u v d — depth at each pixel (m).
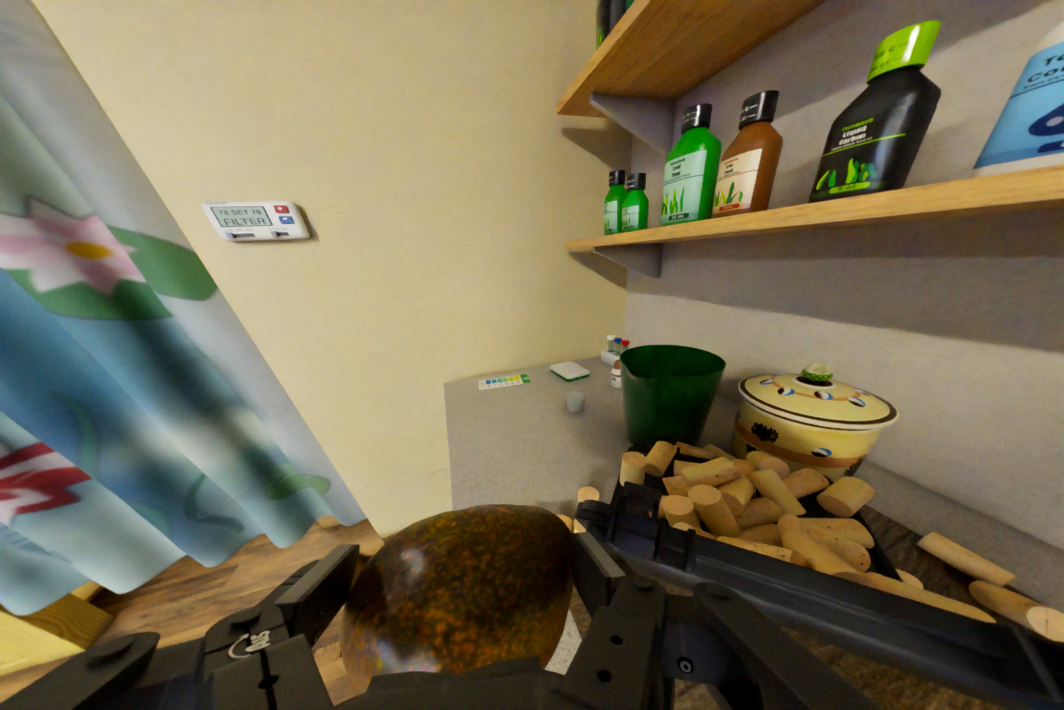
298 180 0.516
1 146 0.447
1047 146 0.166
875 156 0.243
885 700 0.192
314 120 0.490
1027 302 0.261
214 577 1.016
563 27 0.539
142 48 0.408
